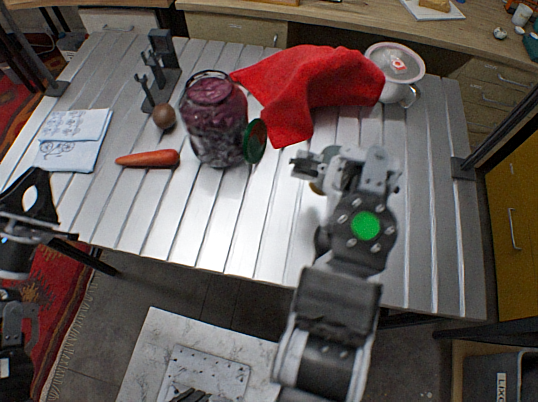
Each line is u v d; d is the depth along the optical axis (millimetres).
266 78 809
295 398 251
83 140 740
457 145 756
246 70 831
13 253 340
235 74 850
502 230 1317
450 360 1208
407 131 773
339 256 268
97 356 1202
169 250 628
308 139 771
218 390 757
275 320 1285
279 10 1019
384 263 268
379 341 1249
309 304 273
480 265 617
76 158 712
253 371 787
